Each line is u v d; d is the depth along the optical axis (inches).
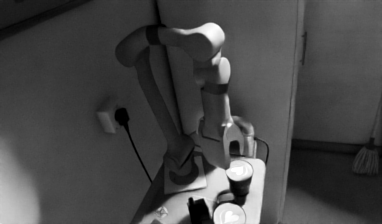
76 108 25.36
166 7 38.57
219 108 22.97
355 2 54.58
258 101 42.73
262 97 42.05
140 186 38.46
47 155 22.31
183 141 31.68
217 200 28.57
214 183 33.01
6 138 18.48
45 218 22.20
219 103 22.82
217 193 31.66
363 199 63.33
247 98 43.09
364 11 54.98
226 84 22.25
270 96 41.47
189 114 49.42
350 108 69.29
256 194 30.67
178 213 30.11
